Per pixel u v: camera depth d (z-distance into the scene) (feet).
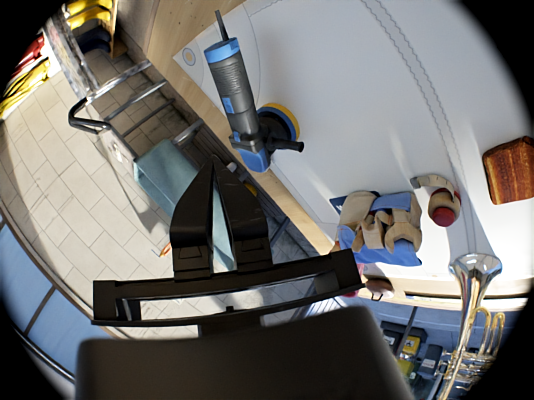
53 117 4.533
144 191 6.097
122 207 5.676
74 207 4.856
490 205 0.799
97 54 5.343
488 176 0.698
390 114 0.912
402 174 1.103
